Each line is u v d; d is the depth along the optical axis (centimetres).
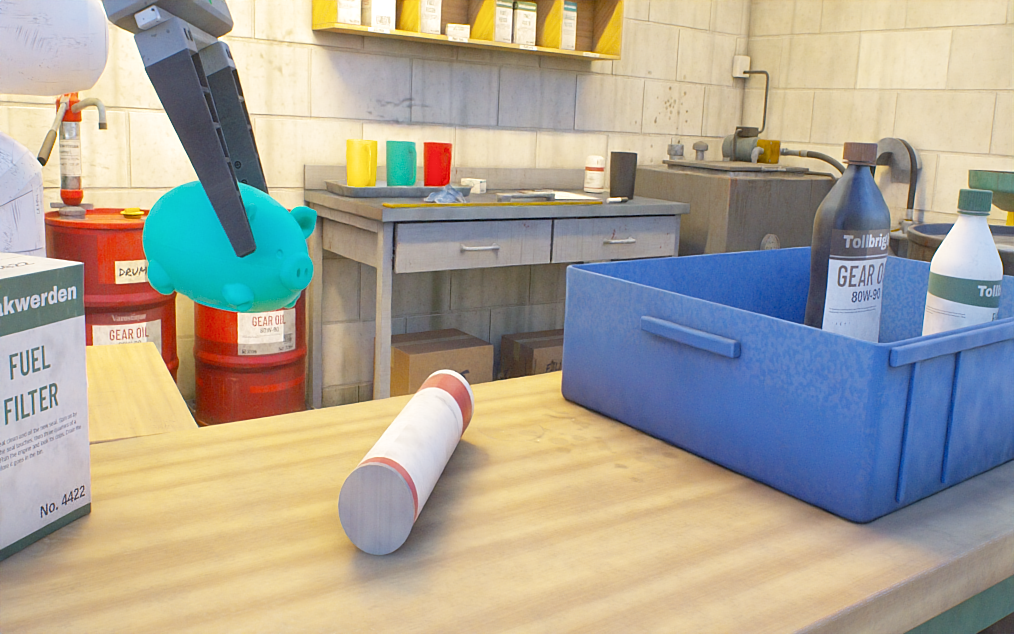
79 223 255.7
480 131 385.7
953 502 73.6
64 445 60.1
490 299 402.9
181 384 326.0
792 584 58.7
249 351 289.6
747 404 75.4
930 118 398.1
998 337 75.9
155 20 37.9
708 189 385.7
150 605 52.1
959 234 94.0
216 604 52.6
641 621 53.3
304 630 50.5
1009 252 138.6
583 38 409.7
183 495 66.8
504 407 91.2
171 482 68.9
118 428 91.7
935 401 71.8
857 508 67.9
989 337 74.8
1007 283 104.0
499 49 377.9
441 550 60.6
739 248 385.9
